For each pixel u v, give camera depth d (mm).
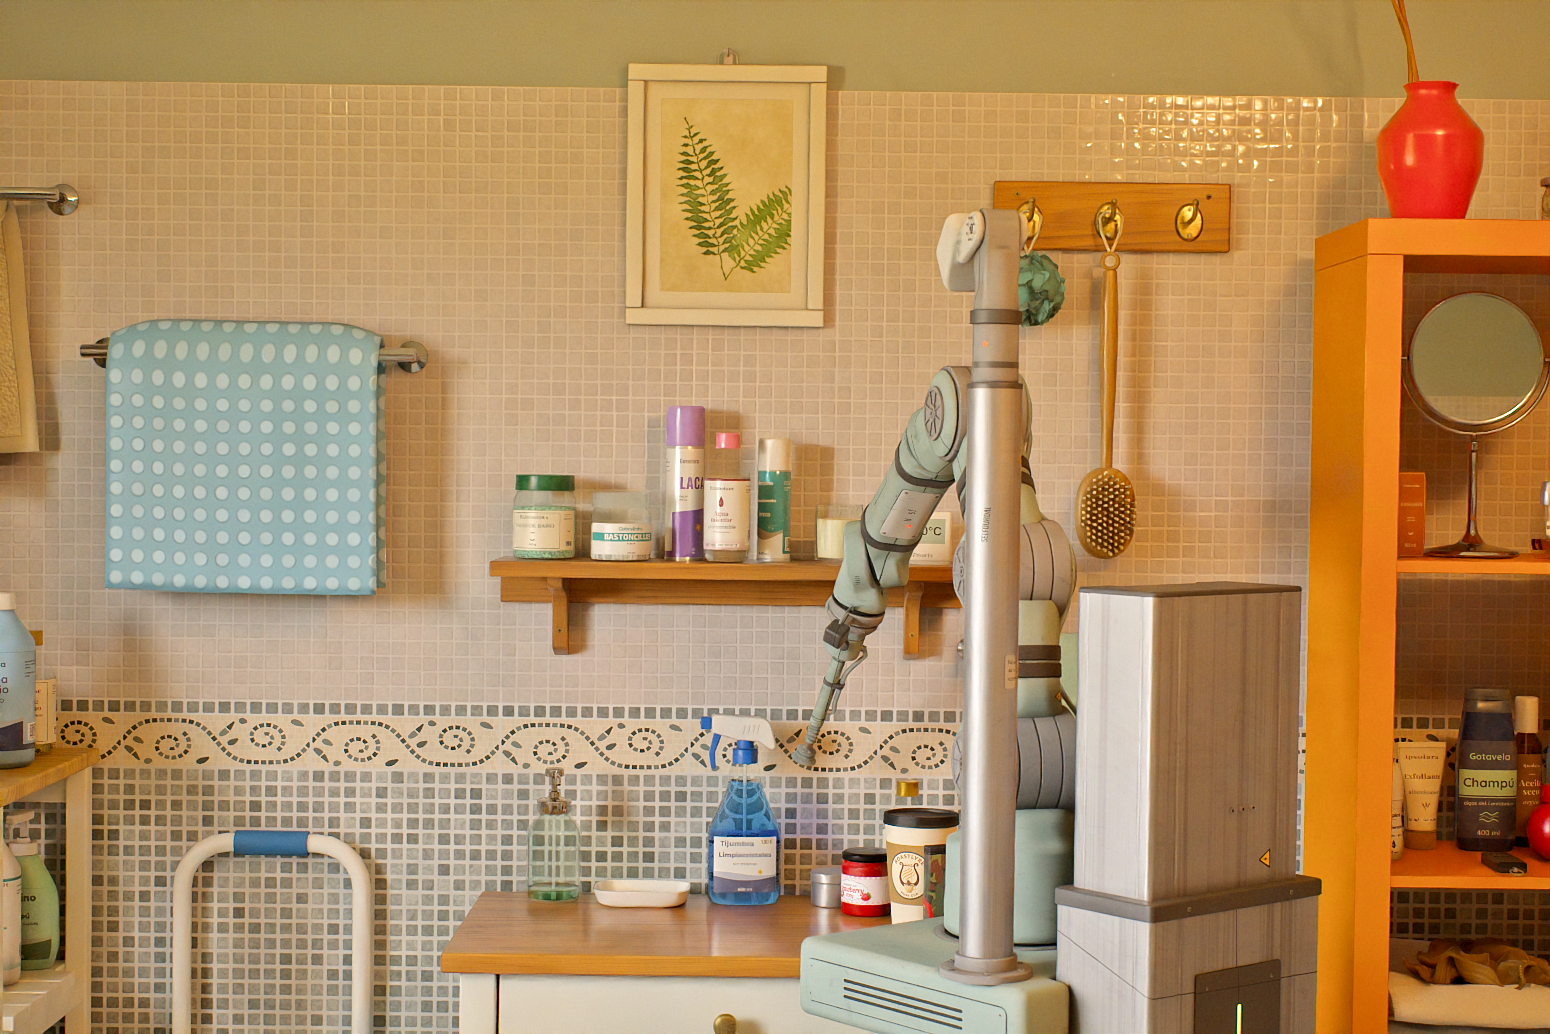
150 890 3231
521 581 3203
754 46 3205
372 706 3224
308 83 3207
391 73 3206
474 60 3206
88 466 3214
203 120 3201
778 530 3144
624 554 3087
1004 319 2291
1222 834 2310
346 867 3197
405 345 3202
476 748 3225
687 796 3227
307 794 3227
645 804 3228
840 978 2449
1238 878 2327
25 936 3140
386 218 3204
